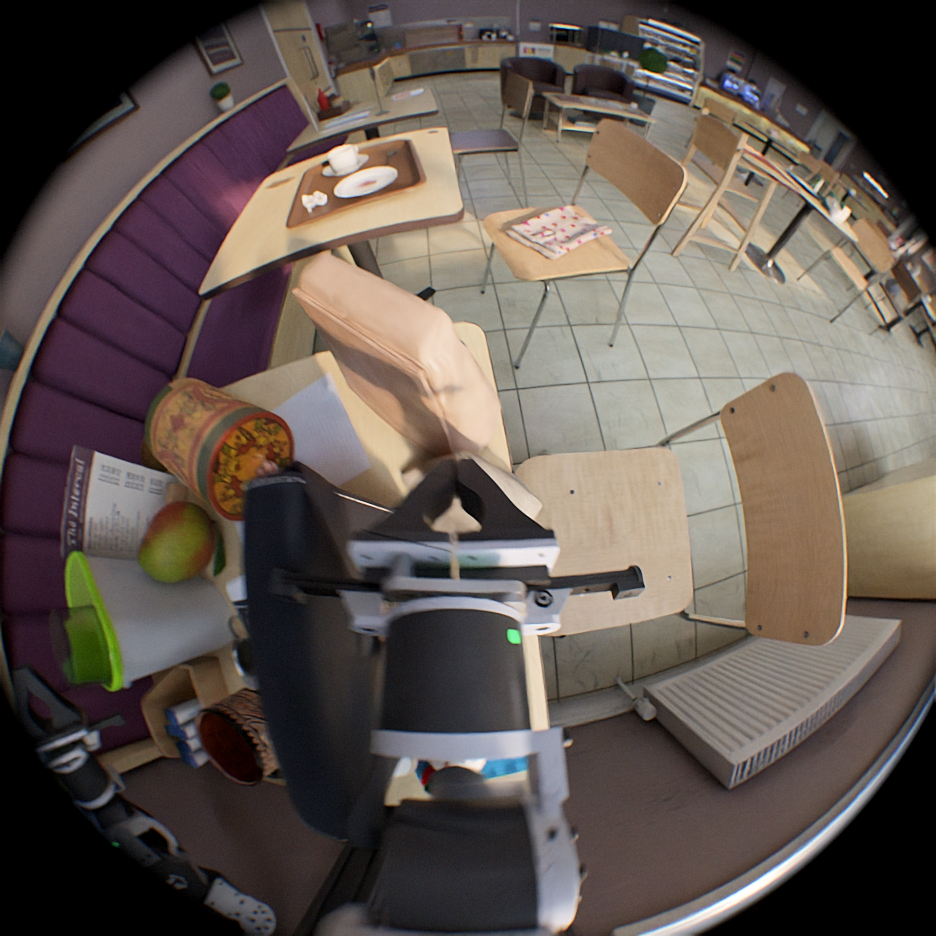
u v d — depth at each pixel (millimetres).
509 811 59
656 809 331
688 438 1105
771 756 284
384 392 271
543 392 1182
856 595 645
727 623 436
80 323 370
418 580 110
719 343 1197
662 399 1148
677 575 590
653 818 308
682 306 1253
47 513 295
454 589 109
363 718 164
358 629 117
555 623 114
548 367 1205
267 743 204
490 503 154
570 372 1195
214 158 674
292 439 368
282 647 129
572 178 1562
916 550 341
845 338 1181
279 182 629
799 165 2474
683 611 581
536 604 122
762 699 448
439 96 2410
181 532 282
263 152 985
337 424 397
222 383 776
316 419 401
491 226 860
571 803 433
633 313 1250
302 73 1110
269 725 125
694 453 1090
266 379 426
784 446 339
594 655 957
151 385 676
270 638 131
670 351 1197
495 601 109
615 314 1252
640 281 1297
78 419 409
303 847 280
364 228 497
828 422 1061
